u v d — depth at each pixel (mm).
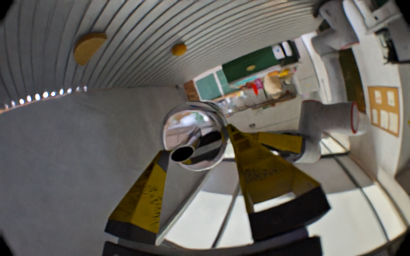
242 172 68
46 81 218
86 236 285
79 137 418
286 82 3022
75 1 91
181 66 764
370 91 702
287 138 189
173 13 294
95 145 481
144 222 74
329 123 228
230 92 3457
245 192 55
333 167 1439
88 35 202
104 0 141
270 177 55
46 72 190
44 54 141
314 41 412
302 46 2226
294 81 2853
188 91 2487
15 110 136
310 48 2023
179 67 769
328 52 366
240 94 3646
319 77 2194
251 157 80
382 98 503
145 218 77
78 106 432
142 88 829
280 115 3532
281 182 56
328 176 1325
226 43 628
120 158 587
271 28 527
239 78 1329
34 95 207
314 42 414
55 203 236
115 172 538
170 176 850
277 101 3253
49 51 145
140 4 213
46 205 194
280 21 455
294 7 325
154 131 841
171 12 287
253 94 3721
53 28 103
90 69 353
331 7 213
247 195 54
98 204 406
